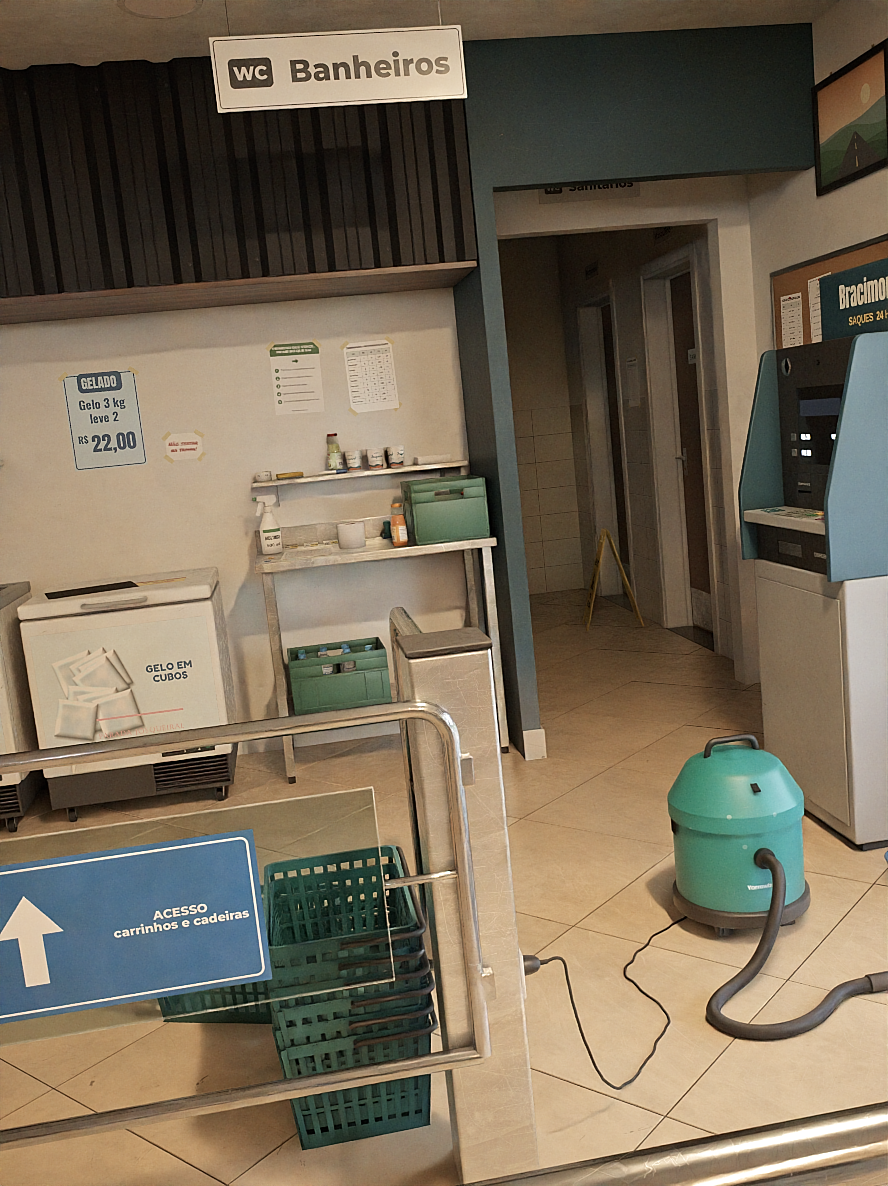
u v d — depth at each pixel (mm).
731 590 5328
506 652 4612
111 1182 2136
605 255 7106
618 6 3880
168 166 4029
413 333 4838
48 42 3686
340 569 4929
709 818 2772
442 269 4203
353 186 4098
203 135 3995
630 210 4910
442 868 1874
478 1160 1958
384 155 4127
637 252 6506
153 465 4747
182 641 4182
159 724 4212
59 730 4158
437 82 3231
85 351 4642
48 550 4728
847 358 3197
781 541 3546
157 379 4701
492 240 4186
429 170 4131
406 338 4837
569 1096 2261
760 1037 2377
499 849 1885
